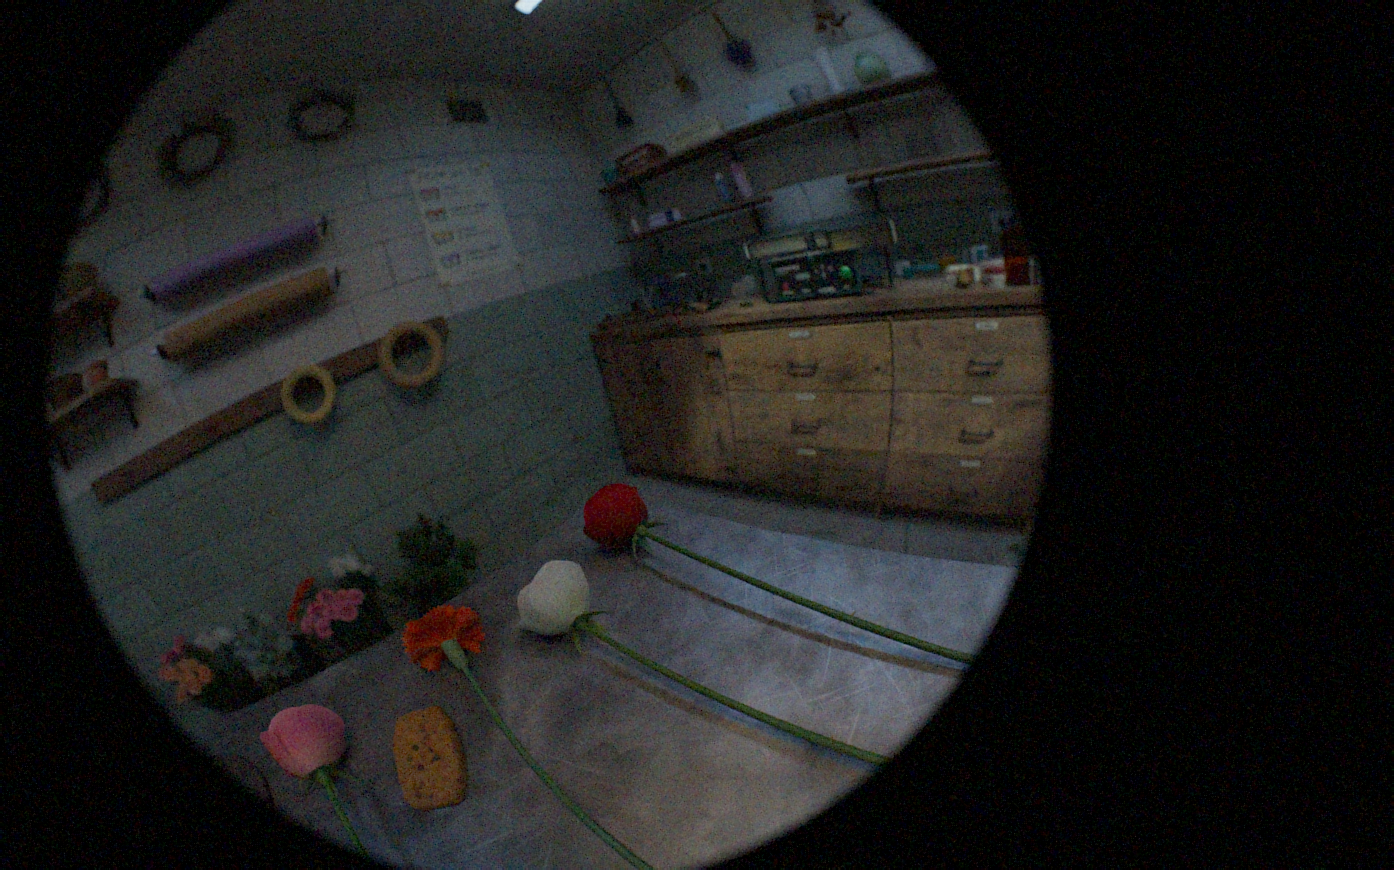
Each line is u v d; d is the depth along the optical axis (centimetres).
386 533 123.2
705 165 146.6
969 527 55.9
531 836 7.0
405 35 85.8
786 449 118.2
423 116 125.0
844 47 60.2
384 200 119.8
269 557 92.4
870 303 74.4
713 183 148.9
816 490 110.9
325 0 49.8
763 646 14.5
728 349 125.4
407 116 120.2
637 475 203.6
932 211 69.4
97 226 42.3
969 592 7.9
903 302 64.9
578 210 183.0
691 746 10.3
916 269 74.8
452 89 131.8
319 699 16.5
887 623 10.6
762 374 117.2
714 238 164.3
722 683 13.4
